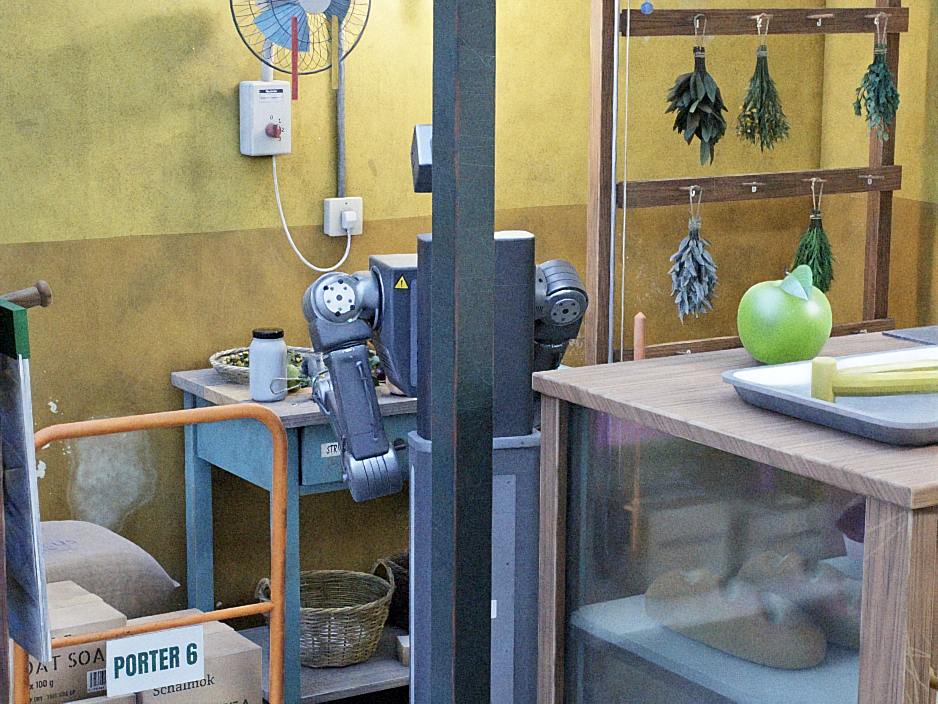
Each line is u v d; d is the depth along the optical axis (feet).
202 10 14.608
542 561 5.757
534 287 11.981
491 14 5.558
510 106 16.111
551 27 16.194
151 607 13.509
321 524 15.814
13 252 14.157
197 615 11.911
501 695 11.917
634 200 15.172
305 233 15.333
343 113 15.263
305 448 13.676
